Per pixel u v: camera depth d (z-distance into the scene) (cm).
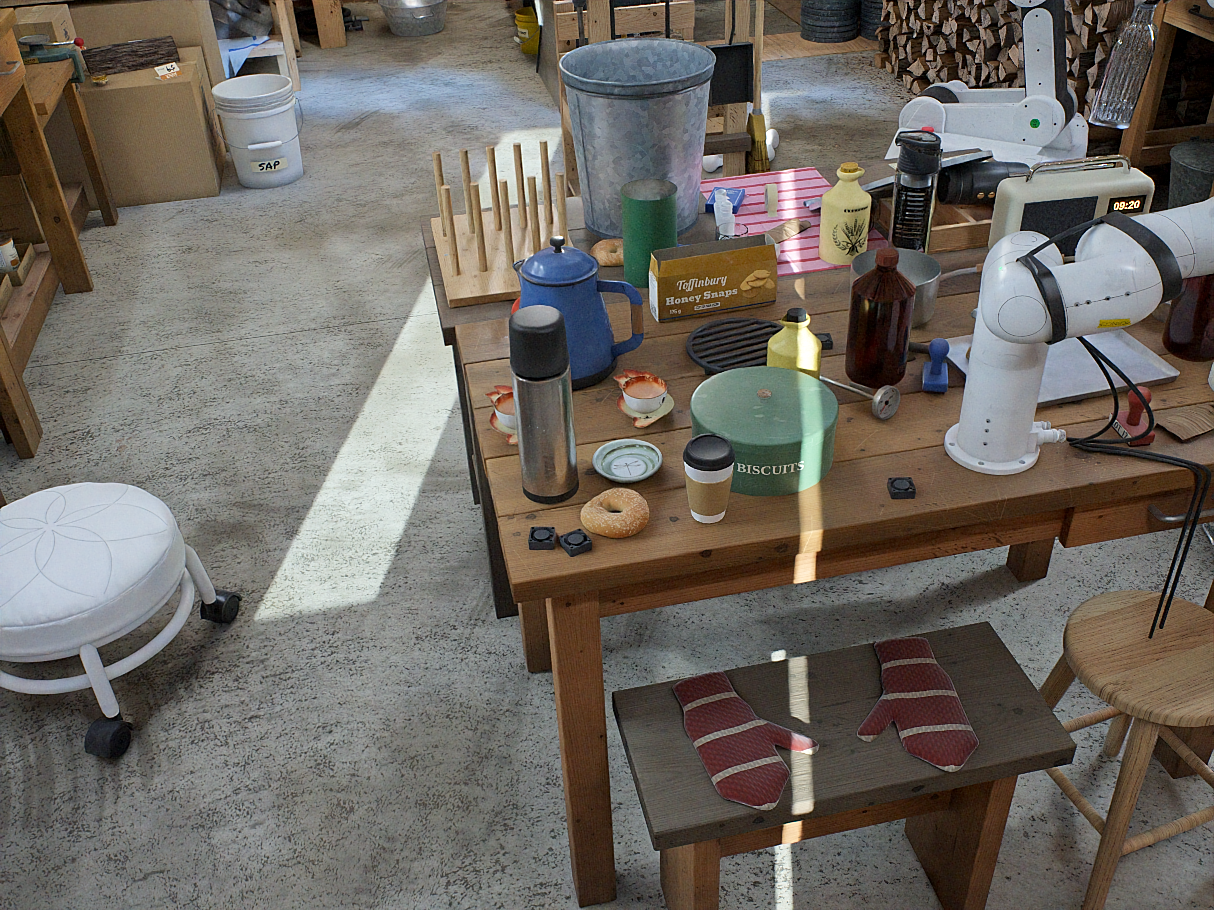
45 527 216.6
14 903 192.3
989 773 153.3
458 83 557.3
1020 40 424.6
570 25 385.1
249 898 191.2
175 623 224.9
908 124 371.5
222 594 244.3
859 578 250.6
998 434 152.3
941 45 484.6
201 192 446.9
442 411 313.4
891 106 504.3
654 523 148.6
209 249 408.0
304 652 238.6
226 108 434.7
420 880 192.8
